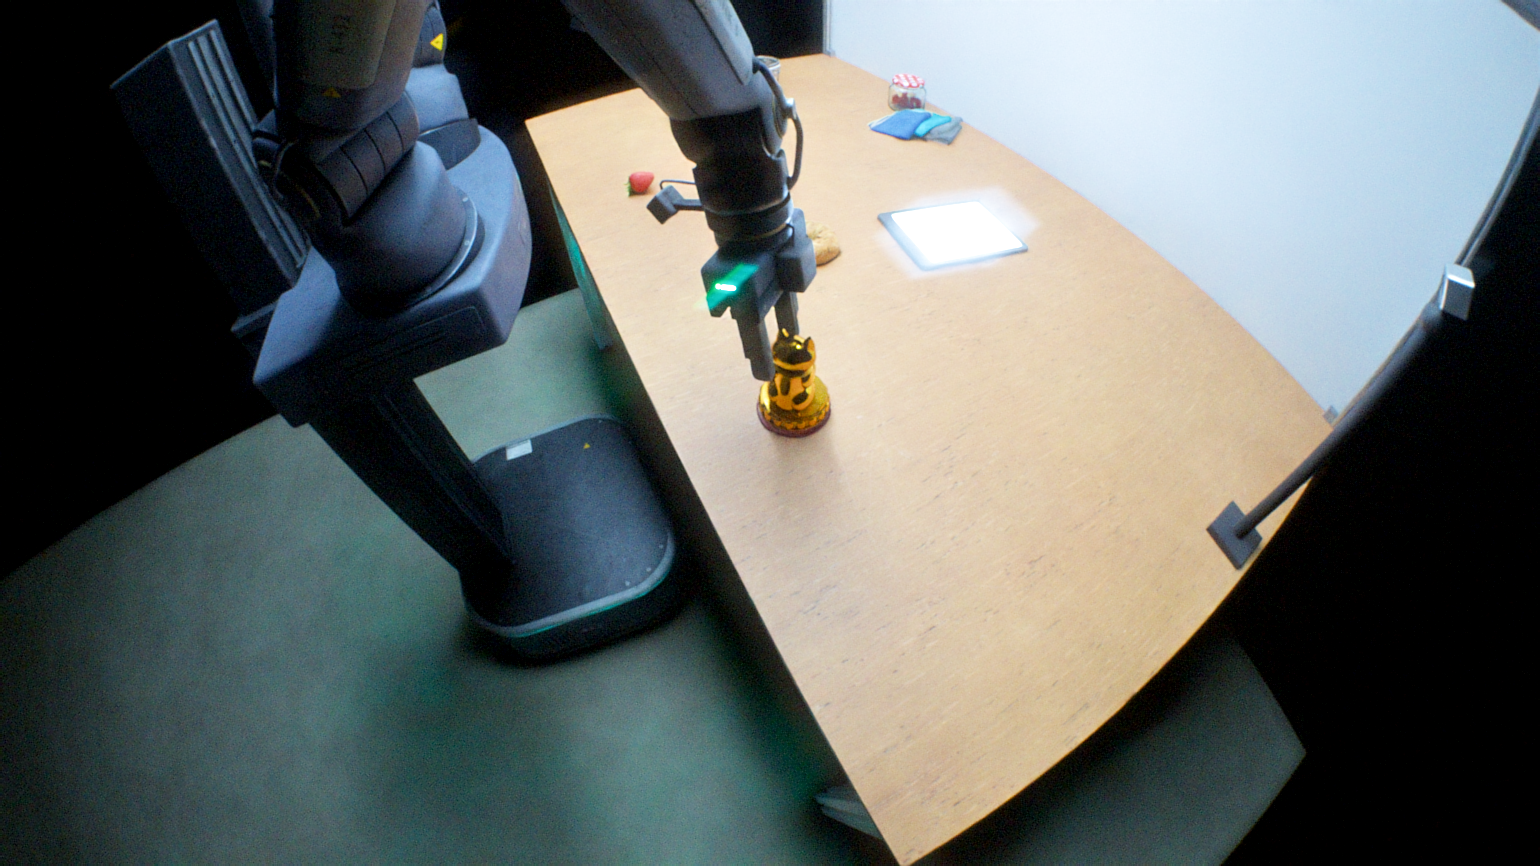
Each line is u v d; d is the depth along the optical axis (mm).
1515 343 269
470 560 1012
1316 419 530
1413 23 200
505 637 998
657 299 721
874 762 374
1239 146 539
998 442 554
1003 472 531
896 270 736
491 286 481
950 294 701
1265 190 528
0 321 737
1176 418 554
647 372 641
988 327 660
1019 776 351
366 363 456
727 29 256
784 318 532
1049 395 588
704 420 593
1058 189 882
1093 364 614
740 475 549
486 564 1043
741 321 464
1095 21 660
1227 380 585
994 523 497
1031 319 667
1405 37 221
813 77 1247
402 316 444
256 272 474
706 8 230
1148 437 541
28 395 945
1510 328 275
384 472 758
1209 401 566
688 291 727
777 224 408
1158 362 611
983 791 348
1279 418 539
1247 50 451
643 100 1198
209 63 332
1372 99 310
